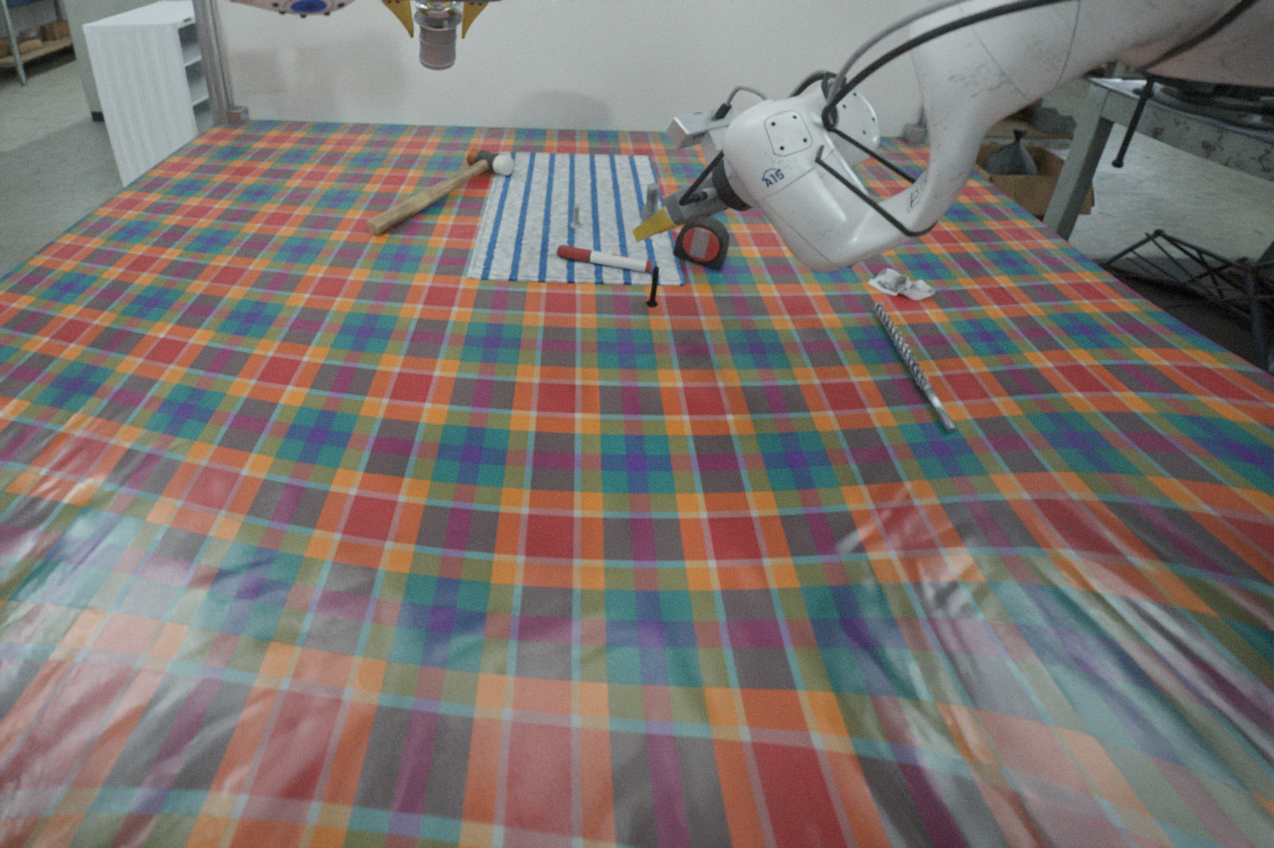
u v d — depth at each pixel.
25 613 0.336
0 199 2.317
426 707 0.299
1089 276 0.697
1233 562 0.375
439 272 0.775
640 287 0.745
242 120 1.275
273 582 0.367
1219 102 1.127
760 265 0.783
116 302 0.669
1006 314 0.641
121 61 2.001
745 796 0.265
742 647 0.330
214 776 0.271
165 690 0.301
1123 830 0.271
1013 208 0.894
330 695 0.302
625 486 0.466
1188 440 0.458
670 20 1.161
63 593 0.346
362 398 0.560
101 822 0.263
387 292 0.730
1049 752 0.286
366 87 1.260
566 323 0.680
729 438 0.511
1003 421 0.489
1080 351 0.566
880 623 0.337
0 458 0.438
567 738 0.286
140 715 0.292
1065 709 0.300
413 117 1.278
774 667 0.317
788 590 0.364
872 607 0.347
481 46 1.209
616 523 0.431
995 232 0.826
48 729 0.290
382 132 1.242
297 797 0.264
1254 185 2.440
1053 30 0.245
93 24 1.968
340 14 1.204
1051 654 0.320
